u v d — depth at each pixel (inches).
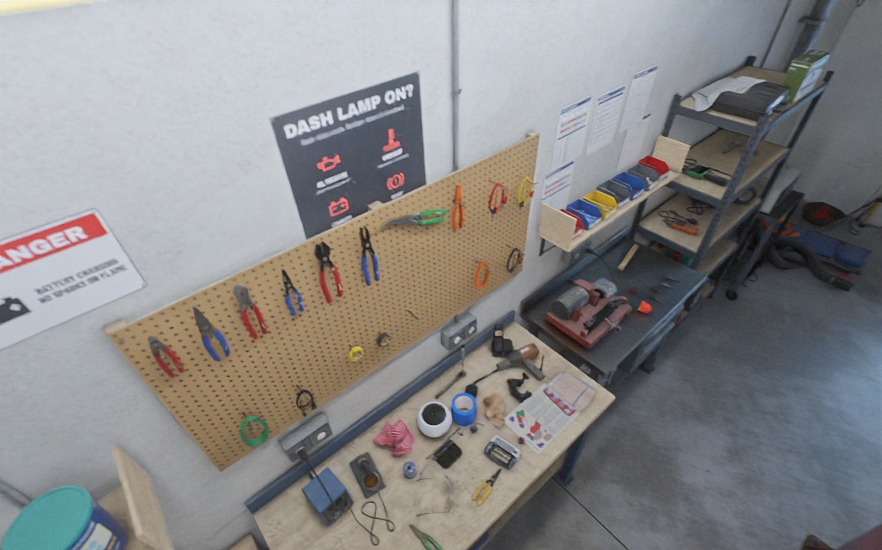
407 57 46.36
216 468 58.78
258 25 35.80
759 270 155.96
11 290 33.78
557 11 57.58
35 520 38.78
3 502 41.90
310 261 49.64
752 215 125.98
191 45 33.52
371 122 47.43
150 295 41.15
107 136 32.95
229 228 42.94
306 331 54.79
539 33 57.44
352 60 42.55
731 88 89.64
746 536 94.35
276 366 54.43
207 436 52.76
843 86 161.59
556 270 98.83
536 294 96.16
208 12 33.19
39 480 43.17
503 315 92.63
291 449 63.55
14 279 33.56
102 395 43.02
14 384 37.34
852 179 171.68
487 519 66.20
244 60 36.41
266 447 63.41
